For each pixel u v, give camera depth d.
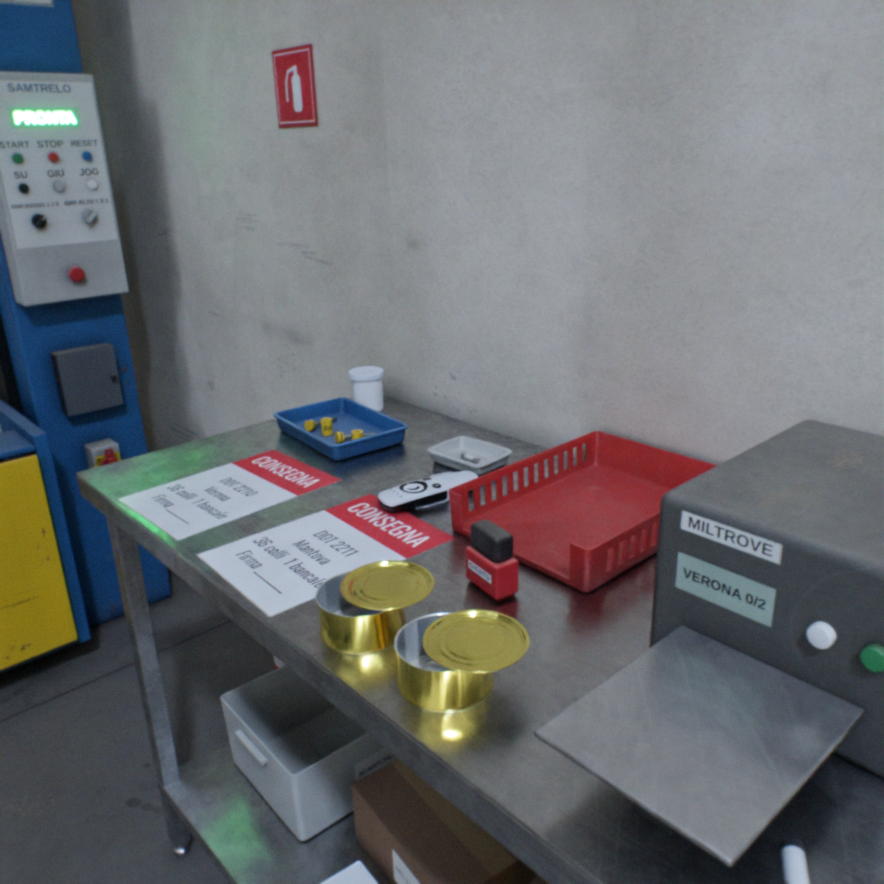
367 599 0.893
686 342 1.185
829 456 0.859
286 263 1.961
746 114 1.034
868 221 0.958
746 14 1.002
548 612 0.949
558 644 0.889
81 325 2.299
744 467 0.837
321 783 1.480
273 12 1.738
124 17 2.270
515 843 0.674
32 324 2.210
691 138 1.098
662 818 0.578
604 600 0.971
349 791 1.538
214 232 2.197
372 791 1.442
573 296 1.321
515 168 1.344
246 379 2.280
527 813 0.667
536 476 1.333
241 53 1.872
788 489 0.782
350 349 1.849
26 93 1.988
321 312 1.900
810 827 0.646
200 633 2.505
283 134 1.828
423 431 1.556
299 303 1.963
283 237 1.940
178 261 2.415
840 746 0.707
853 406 1.027
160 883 1.655
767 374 1.103
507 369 1.481
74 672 2.335
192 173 2.205
